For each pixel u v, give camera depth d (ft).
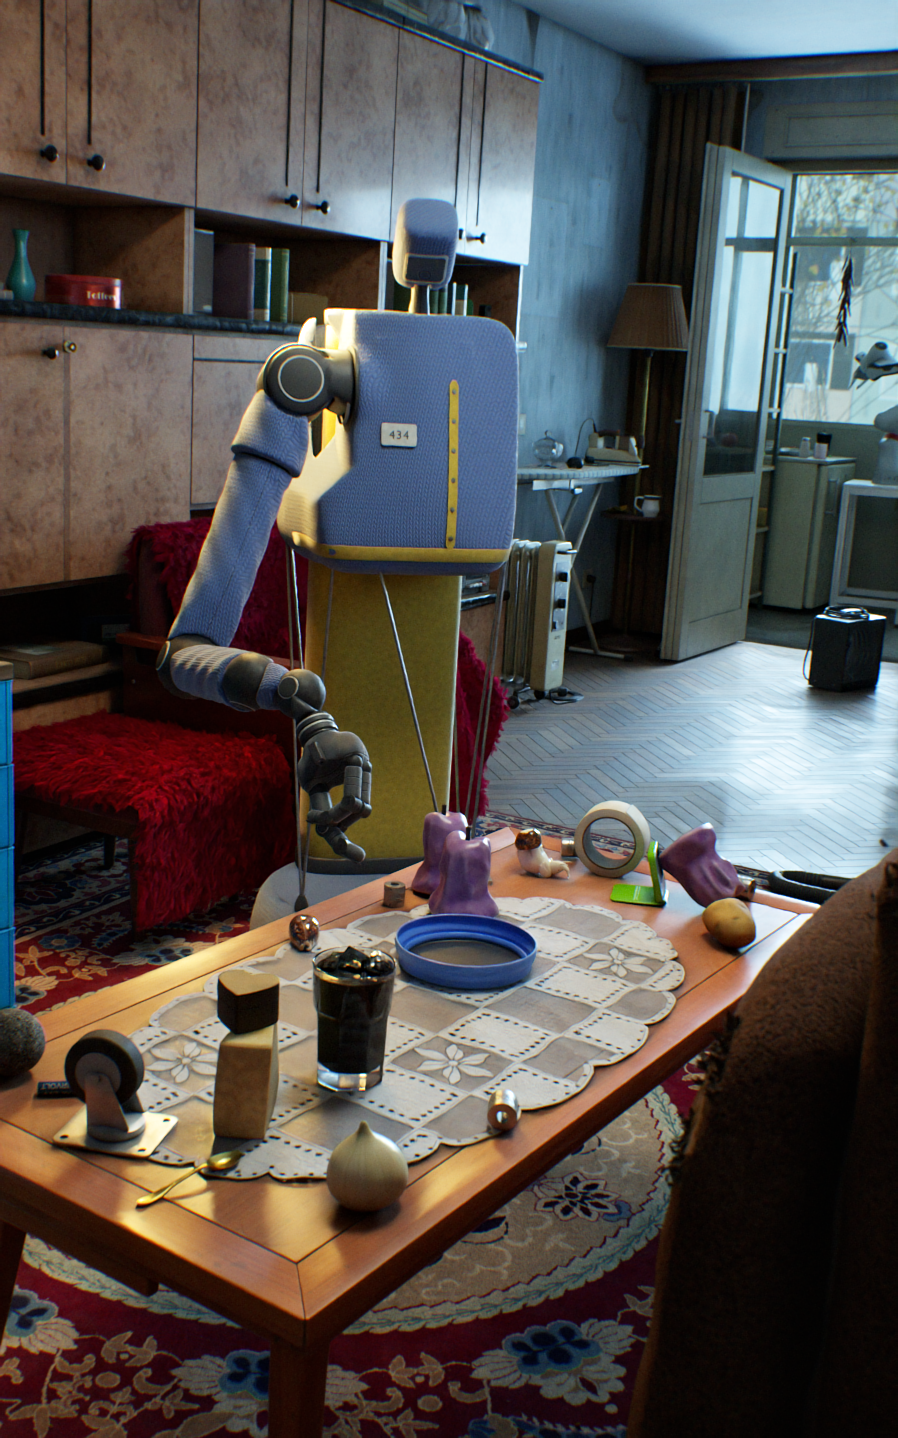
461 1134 4.920
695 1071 9.168
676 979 6.266
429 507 9.262
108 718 11.647
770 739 17.823
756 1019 2.708
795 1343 2.709
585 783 15.509
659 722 18.383
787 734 18.120
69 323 11.511
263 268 13.597
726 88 21.848
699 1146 2.663
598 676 20.948
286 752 11.455
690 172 22.397
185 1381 6.173
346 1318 4.211
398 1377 6.267
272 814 11.331
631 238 22.806
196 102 12.213
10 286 11.658
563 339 21.440
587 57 20.683
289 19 13.033
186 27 11.975
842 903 2.994
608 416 23.138
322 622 10.147
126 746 10.945
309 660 10.269
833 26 19.208
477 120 15.902
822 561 27.349
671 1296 2.717
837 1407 2.586
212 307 13.681
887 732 18.504
